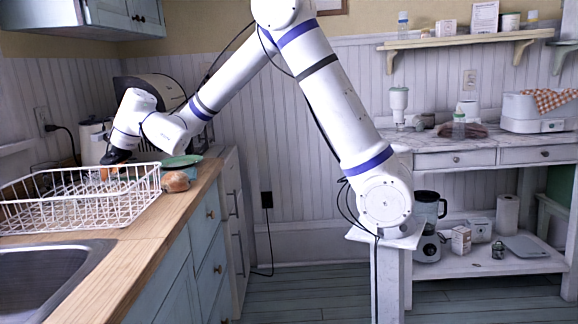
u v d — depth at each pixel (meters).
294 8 0.951
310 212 2.337
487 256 1.996
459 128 1.718
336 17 2.043
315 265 2.386
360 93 2.148
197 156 1.605
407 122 2.149
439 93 2.150
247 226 2.361
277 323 1.888
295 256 2.391
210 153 1.932
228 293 1.734
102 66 1.895
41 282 0.901
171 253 1.036
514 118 1.795
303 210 2.334
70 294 0.695
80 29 1.370
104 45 1.931
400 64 2.108
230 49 2.084
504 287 2.048
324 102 1.001
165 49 2.083
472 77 2.092
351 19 2.045
